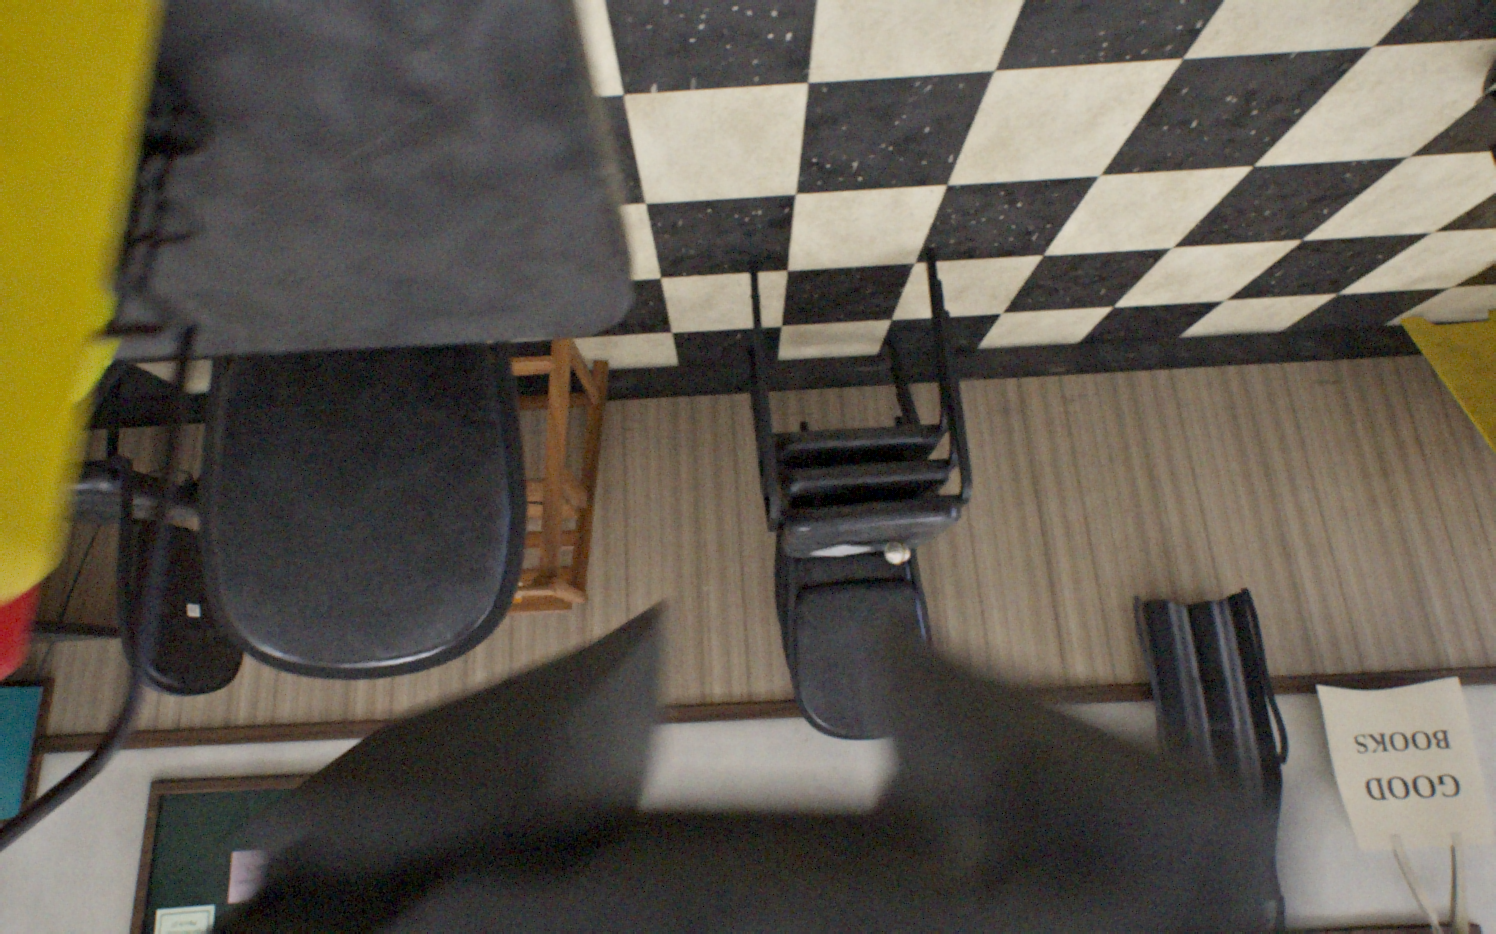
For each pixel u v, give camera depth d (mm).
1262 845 65
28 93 112
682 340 2212
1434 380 2294
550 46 240
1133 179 1572
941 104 1337
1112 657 2112
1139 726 80
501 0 223
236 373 893
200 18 224
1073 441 2281
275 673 2177
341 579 877
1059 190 1596
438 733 80
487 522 888
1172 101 1357
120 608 1619
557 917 51
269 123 266
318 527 880
